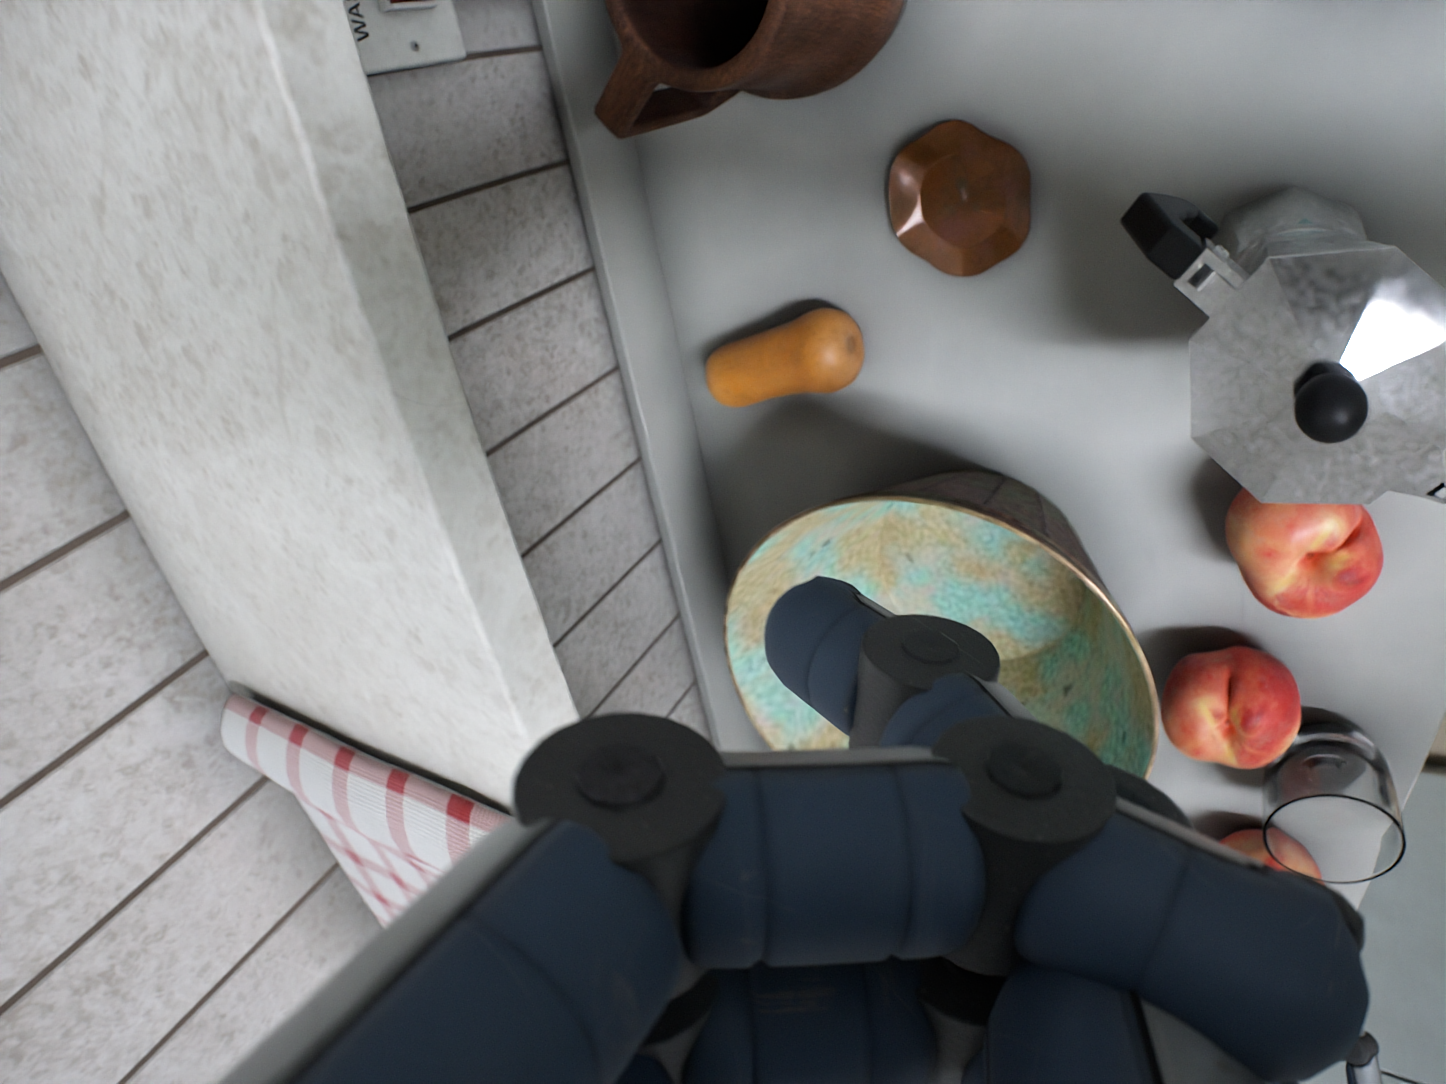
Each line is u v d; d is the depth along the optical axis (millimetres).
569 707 235
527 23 481
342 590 234
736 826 59
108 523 314
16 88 189
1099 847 57
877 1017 68
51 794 300
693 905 57
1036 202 457
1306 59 348
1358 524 403
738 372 582
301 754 304
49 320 260
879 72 462
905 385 569
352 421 182
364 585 223
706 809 59
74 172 195
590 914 50
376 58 382
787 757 66
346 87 148
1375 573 398
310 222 153
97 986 320
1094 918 55
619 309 582
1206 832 628
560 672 231
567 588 589
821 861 58
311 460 203
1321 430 258
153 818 339
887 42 450
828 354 528
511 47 474
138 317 218
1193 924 51
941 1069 70
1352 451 280
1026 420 535
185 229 180
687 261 607
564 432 567
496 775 244
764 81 371
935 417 570
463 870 53
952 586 636
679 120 436
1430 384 255
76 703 307
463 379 481
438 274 453
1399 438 270
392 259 165
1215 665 502
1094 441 516
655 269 614
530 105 495
